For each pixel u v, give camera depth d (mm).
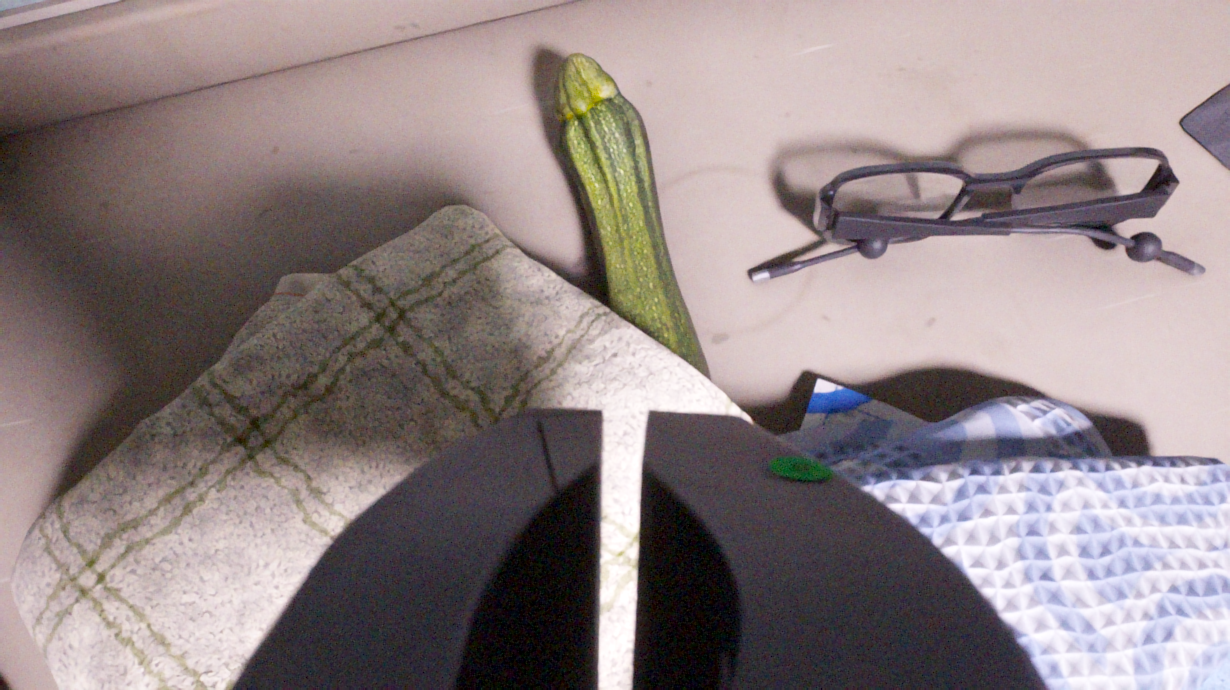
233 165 330
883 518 84
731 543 78
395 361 256
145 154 336
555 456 100
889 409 266
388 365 256
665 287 265
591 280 299
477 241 279
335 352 257
